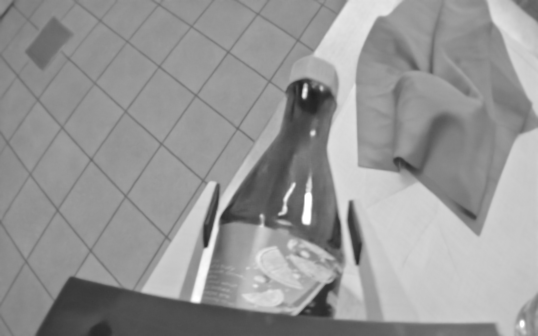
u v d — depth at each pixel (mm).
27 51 1631
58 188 1395
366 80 478
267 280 159
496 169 438
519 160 444
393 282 140
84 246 1319
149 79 1559
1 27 1704
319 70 210
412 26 511
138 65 1583
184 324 86
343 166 440
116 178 1409
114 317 85
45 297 1250
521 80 488
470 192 411
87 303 87
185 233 154
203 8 1686
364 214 181
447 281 394
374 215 421
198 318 88
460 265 400
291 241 164
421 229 415
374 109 465
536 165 441
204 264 404
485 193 427
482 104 418
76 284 91
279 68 1571
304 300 160
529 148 450
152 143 1458
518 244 406
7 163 1433
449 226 416
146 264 1302
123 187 1397
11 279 1267
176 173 1416
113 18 1681
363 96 470
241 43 1615
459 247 407
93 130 1480
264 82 1548
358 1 528
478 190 412
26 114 1513
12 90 1560
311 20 1660
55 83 1564
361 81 477
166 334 83
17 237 1324
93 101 1527
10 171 1420
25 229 1336
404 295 134
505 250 404
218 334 85
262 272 161
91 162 1432
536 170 439
